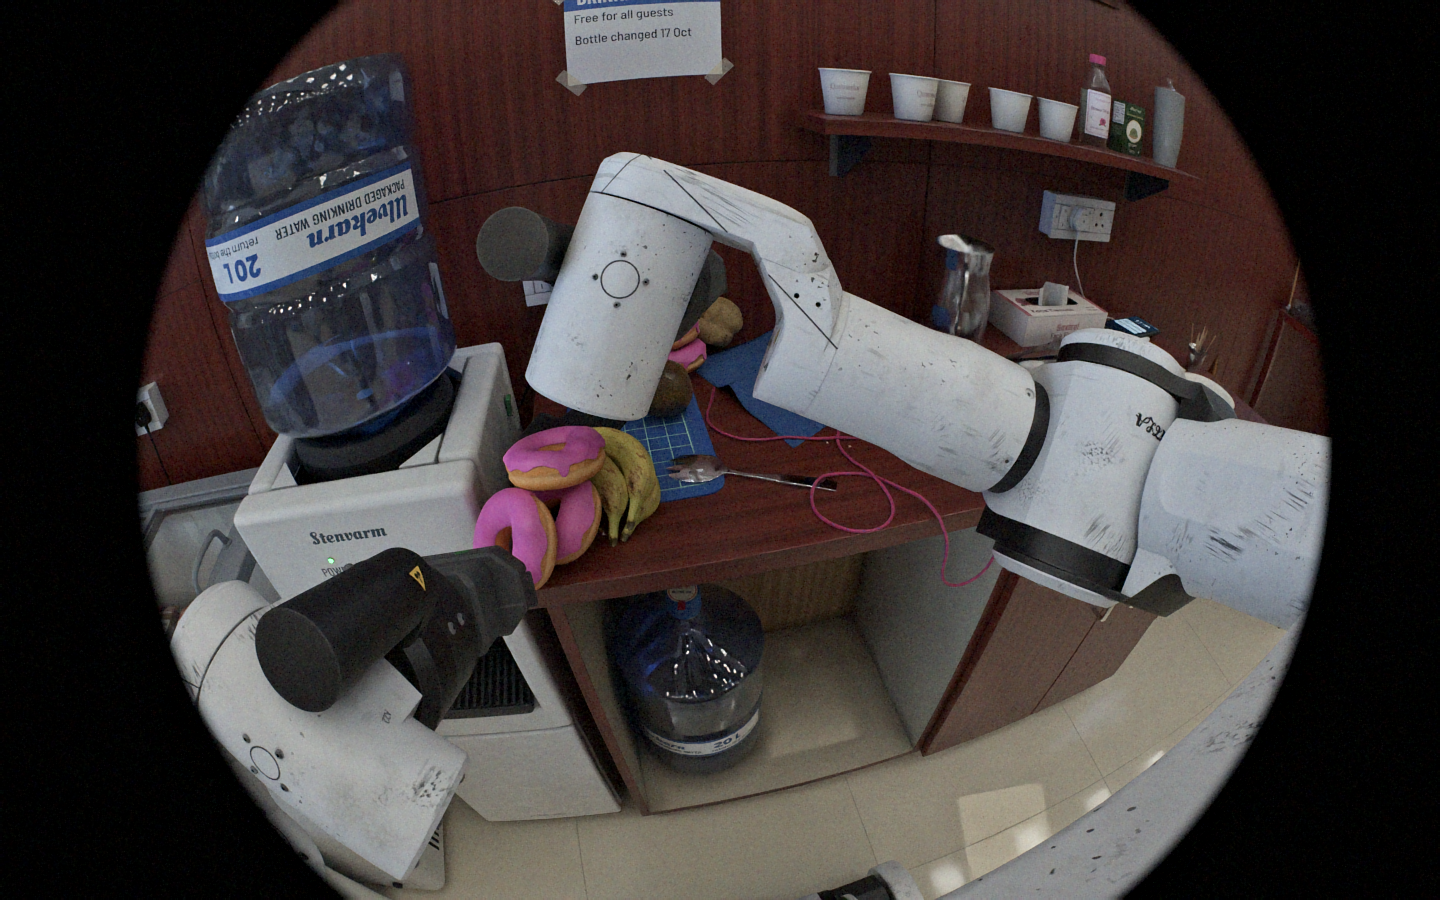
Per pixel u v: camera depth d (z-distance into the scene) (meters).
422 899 0.879
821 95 0.749
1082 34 0.719
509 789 0.936
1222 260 1.091
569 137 0.714
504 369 0.788
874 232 0.899
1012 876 0.056
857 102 0.671
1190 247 1.046
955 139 0.679
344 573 0.174
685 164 0.776
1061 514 0.244
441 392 0.640
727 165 0.789
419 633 0.217
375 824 0.135
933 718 1.059
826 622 1.461
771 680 1.327
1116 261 1.029
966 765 1.192
